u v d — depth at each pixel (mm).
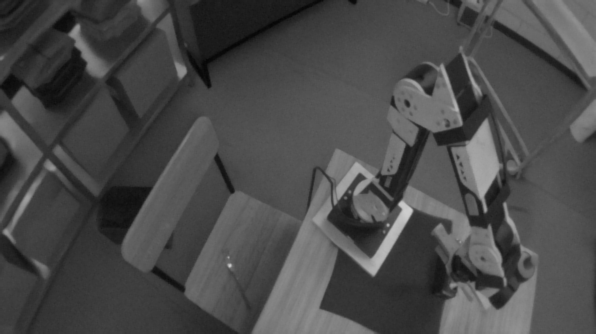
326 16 2276
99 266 1329
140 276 1333
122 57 1247
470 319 642
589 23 1822
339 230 723
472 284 527
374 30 2236
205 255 974
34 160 964
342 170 817
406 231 744
